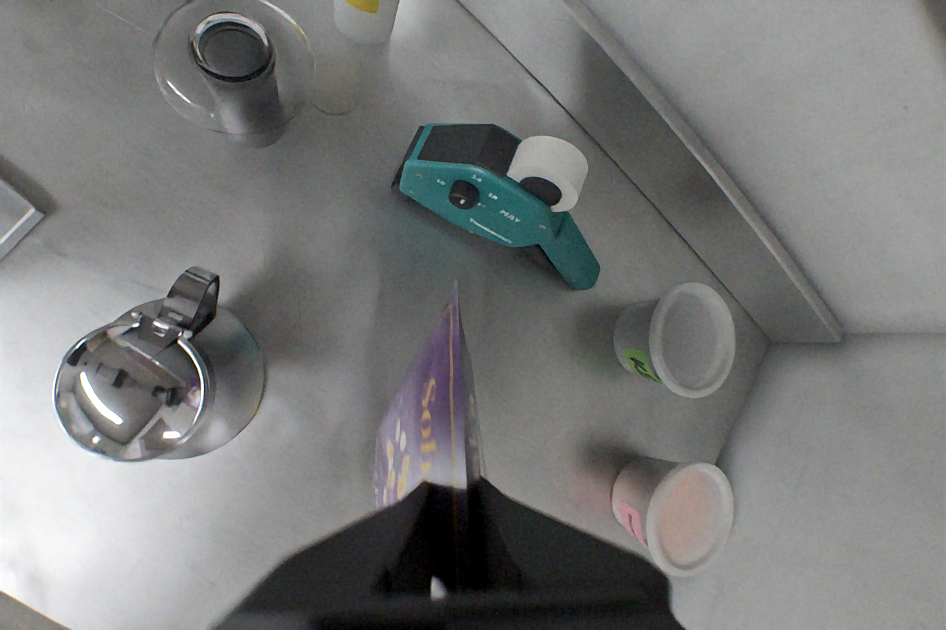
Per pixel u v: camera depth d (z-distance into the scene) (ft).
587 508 1.394
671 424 1.548
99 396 0.673
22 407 0.861
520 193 0.904
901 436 1.191
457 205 0.971
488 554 0.298
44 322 0.887
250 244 1.062
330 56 1.157
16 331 0.864
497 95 1.347
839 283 1.399
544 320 1.367
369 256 1.173
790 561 1.231
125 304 0.952
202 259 1.019
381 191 1.194
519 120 1.372
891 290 1.277
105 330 0.710
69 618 0.864
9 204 0.829
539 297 1.364
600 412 1.430
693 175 1.333
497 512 0.286
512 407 1.310
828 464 1.325
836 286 1.418
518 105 1.374
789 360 1.710
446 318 0.422
